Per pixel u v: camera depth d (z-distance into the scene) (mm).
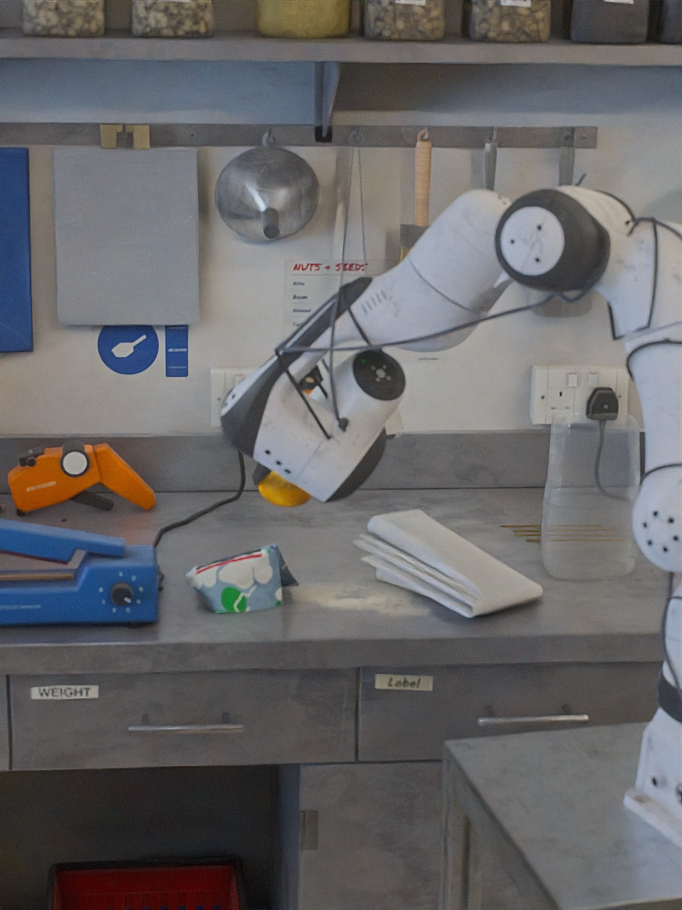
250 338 2798
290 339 2075
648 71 2743
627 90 2748
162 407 2815
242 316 2787
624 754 2110
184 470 2823
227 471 2830
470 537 2649
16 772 2962
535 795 2007
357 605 2378
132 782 2986
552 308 2779
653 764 1980
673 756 1941
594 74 2736
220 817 3019
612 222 1921
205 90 2687
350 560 2545
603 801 1997
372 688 2327
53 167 2680
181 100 2688
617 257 1895
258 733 2329
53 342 2770
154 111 2689
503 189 2771
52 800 2982
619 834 1925
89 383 2793
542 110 2744
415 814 2383
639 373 1906
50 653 2239
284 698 2319
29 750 2305
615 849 1894
